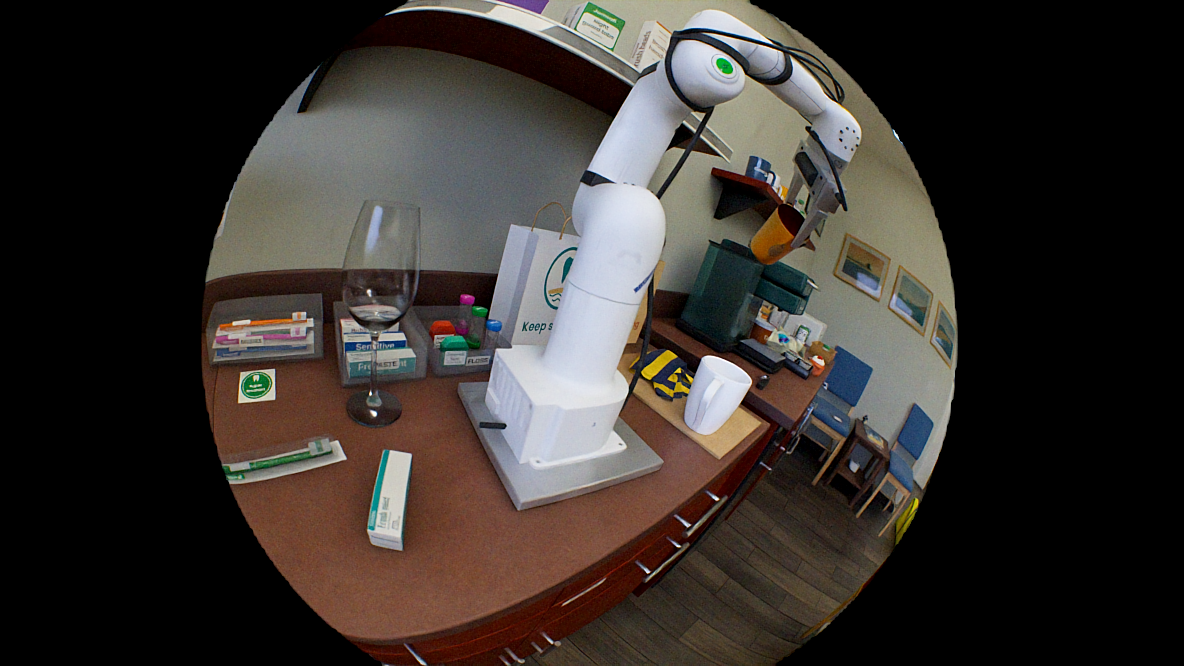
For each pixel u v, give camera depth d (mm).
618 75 380
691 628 902
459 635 230
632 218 289
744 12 624
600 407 343
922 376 1607
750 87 873
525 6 289
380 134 395
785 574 1182
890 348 1906
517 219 640
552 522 297
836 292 2283
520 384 334
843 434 1837
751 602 1025
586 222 319
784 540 1427
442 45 336
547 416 324
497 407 374
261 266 346
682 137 587
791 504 1740
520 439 334
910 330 1729
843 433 1837
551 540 277
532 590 222
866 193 1901
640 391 589
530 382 341
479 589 208
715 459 466
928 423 1430
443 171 500
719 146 596
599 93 503
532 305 566
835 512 1693
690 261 1105
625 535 303
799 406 768
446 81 410
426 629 154
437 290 584
